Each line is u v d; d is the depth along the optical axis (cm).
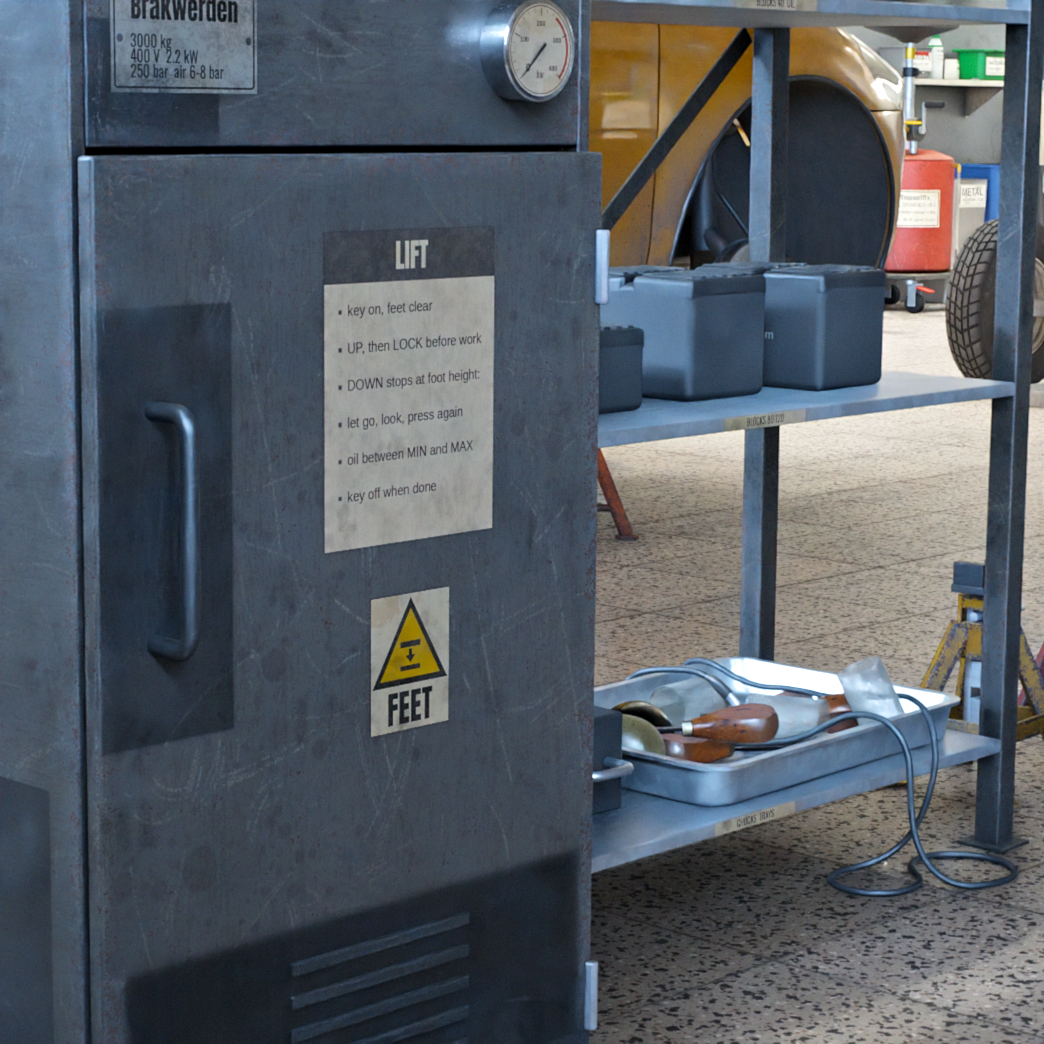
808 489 548.5
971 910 261.4
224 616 161.2
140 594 156.3
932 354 853.2
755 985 238.4
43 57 151.6
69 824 157.8
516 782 182.1
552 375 180.0
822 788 260.4
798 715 273.5
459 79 172.6
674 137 287.0
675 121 286.8
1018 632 281.4
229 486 160.3
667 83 474.0
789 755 258.3
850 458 597.7
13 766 161.1
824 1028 227.5
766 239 296.1
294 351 162.9
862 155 528.5
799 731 273.4
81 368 152.7
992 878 272.4
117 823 157.1
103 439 153.0
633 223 474.2
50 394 154.5
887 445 621.5
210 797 162.1
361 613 169.6
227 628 161.5
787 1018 229.9
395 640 172.0
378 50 167.2
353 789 170.9
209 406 158.5
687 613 413.0
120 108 153.2
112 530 154.3
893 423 665.1
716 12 247.0
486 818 180.3
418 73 169.9
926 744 278.8
